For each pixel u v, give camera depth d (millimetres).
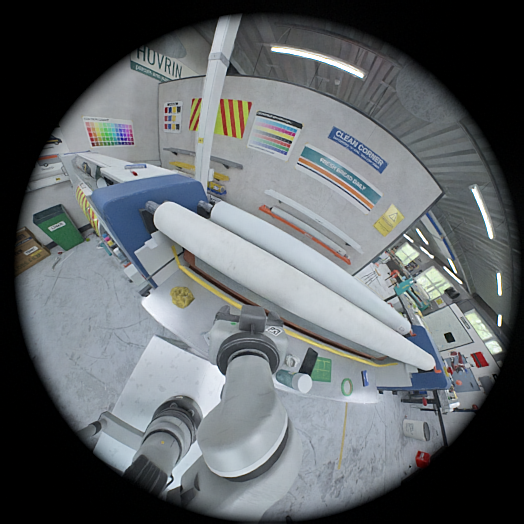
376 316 438
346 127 688
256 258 216
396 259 7971
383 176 837
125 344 623
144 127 887
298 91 575
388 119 902
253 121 914
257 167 1324
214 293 507
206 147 432
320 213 1456
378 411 850
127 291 900
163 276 452
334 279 415
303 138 923
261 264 213
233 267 213
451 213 1371
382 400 981
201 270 511
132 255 269
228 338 100
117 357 521
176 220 210
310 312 215
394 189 854
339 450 499
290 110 741
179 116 931
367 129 615
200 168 508
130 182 216
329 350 506
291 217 1559
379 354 504
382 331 218
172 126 1050
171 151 1274
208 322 449
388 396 1037
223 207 412
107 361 450
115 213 169
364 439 572
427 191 651
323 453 482
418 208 809
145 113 736
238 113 866
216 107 296
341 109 583
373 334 212
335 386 415
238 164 1357
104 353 468
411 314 1769
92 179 506
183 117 949
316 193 1307
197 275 568
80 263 675
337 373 468
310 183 1253
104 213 143
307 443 559
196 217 227
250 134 1036
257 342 96
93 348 426
